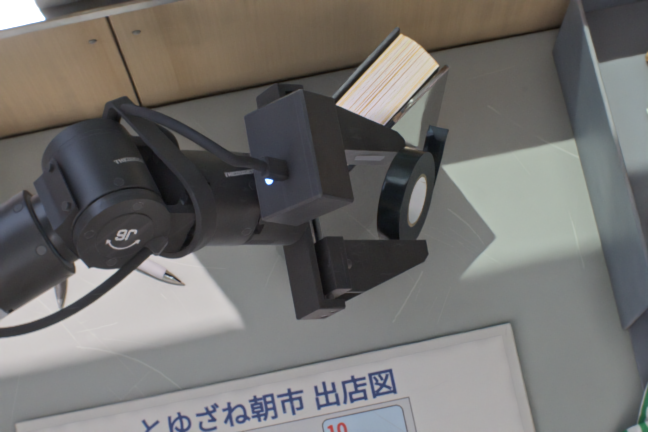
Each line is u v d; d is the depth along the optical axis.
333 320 1.388
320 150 0.906
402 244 1.027
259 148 0.925
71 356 1.380
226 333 1.385
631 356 1.379
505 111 1.436
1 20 1.174
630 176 1.316
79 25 1.226
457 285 1.396
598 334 1.384
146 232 0.914
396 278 1.397
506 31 1.448
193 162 0.939
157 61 1.338
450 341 1.377
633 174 1.317
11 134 1.435
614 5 1.350
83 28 1.233
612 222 1.339
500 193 1.416
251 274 1.398
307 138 0.904
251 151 0.929
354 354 1.381
